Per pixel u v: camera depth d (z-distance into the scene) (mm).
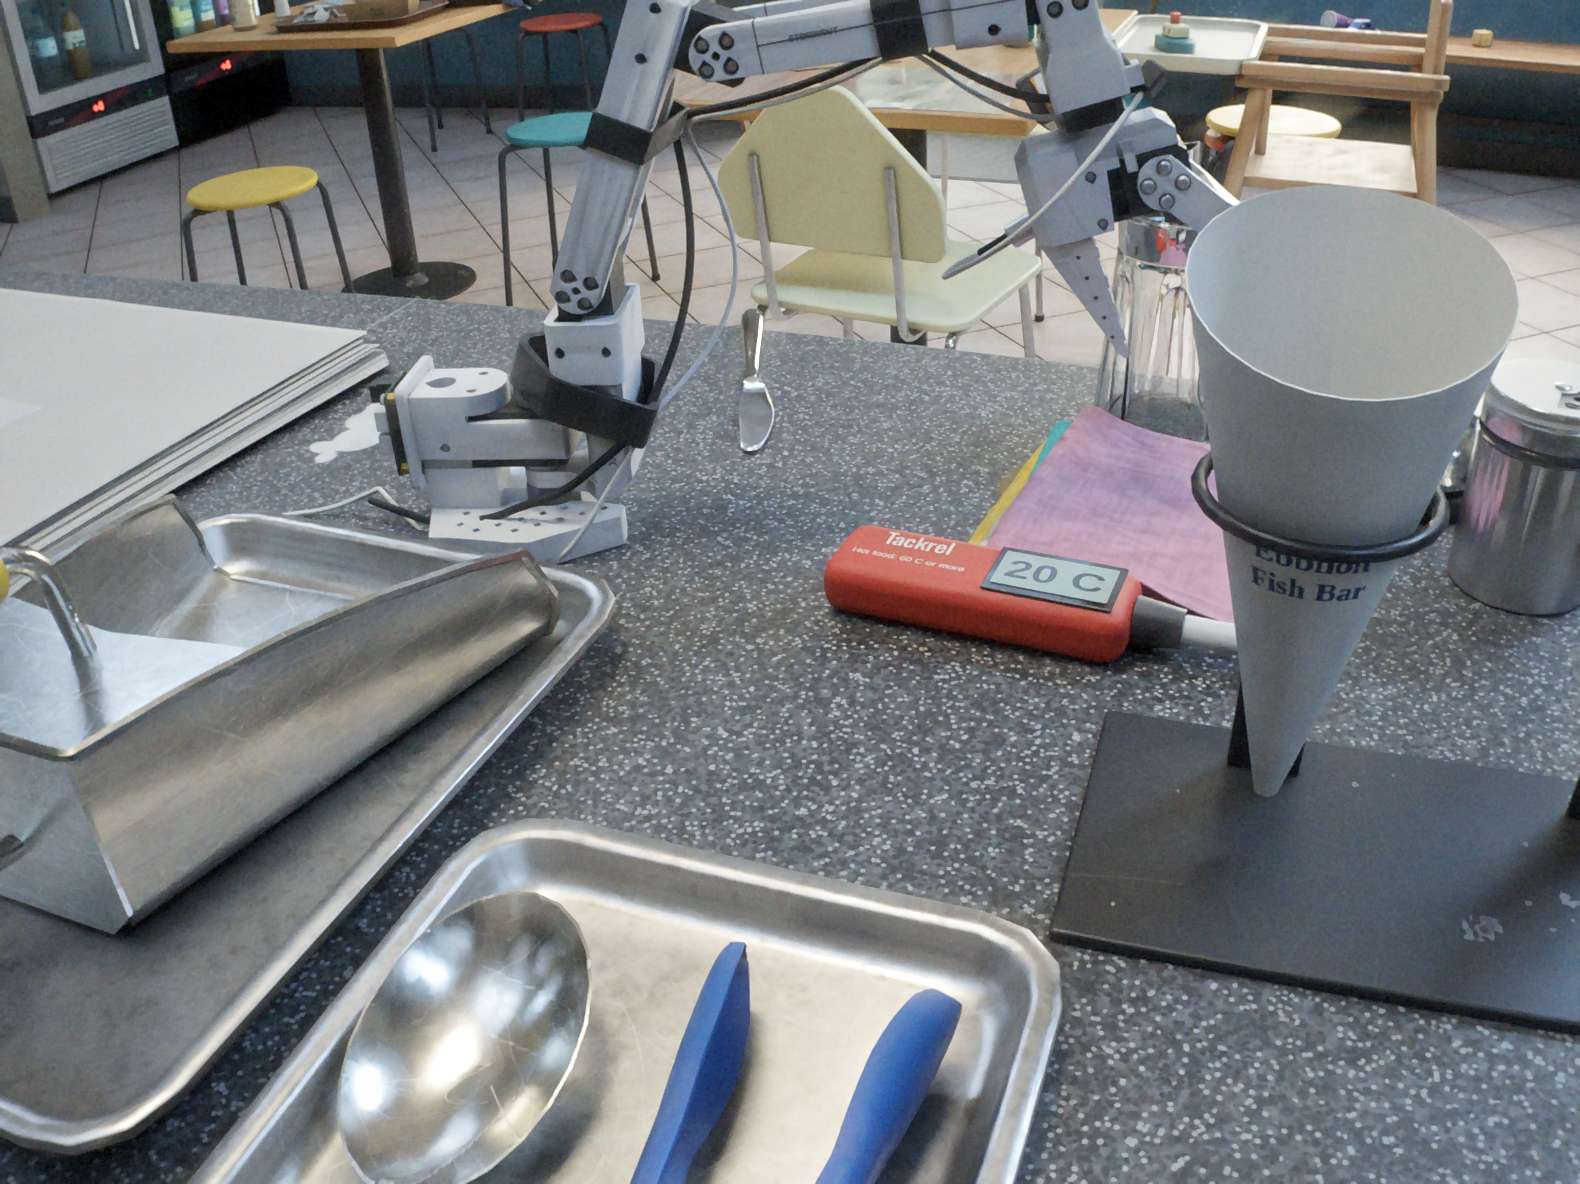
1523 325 3178
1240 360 337
